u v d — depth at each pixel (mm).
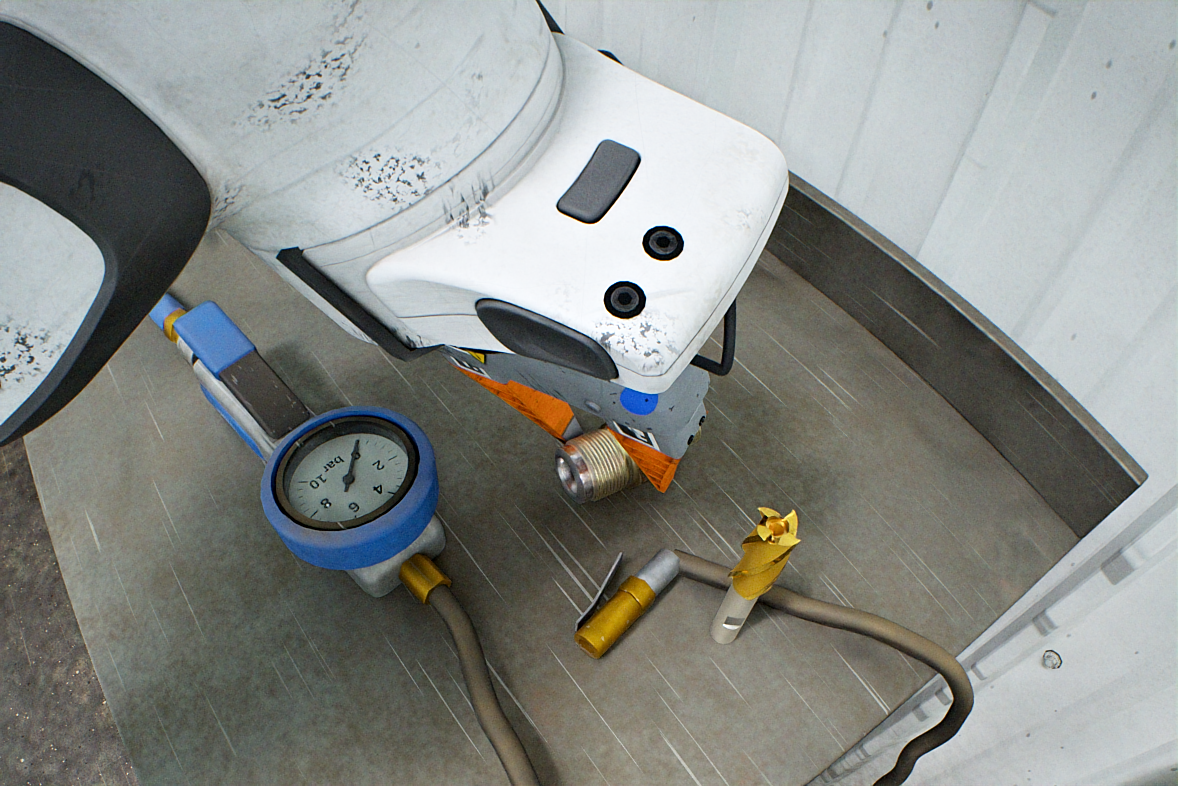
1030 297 342
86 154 76
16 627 1306
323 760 305
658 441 241
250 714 313
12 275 84
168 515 353
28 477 1454
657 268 123
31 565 1361
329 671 320
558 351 144
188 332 325
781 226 408
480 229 125
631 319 125
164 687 317
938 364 374
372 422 309
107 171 80
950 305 340
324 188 110
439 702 315
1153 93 202
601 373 142
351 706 314
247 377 324
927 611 332
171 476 363
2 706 1242
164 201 91
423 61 93
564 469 345
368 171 108
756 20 357
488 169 117
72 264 89
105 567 342
